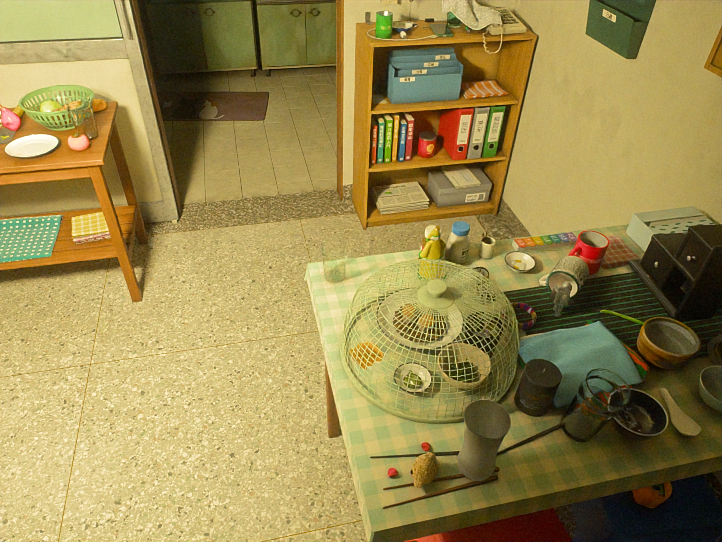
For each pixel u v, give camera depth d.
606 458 1.097
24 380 2.125
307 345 2.302
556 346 1.260
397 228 2.952
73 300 2.466
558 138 2.425
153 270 2.636
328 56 4.451
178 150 3.527
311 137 3.715
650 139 1.885
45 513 1.738
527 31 2.488
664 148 1.828
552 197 2.532
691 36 1.666
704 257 1.299
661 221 1.595
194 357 2.236
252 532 1.711
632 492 1.343
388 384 1.220
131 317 2.396
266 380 2.158
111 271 2.622
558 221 2.508
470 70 2.784
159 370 2.181
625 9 1.918
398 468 1.067
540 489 1.043
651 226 1.590
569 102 2.312
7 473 1.835
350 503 1.791
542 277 1.493
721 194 1.632
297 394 2.112
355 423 1.142
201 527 1.718
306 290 2.559
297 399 2.094
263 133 3.739
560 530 1.279
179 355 2.242
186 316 2.410
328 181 3.294
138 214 2.670
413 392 1.176
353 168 2.982
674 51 1.737
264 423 2.010
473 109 2.634
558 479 1.059
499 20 2.405
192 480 1.835
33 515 1.732
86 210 2.579
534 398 1.131
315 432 1.988
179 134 3.694
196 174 3.311
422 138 2.742
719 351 1.298
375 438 1.116
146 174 2.740
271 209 3.054
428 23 2.536
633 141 1.967
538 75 2.519
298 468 1.879
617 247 1.614
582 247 1.486
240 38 4.226
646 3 1.779
